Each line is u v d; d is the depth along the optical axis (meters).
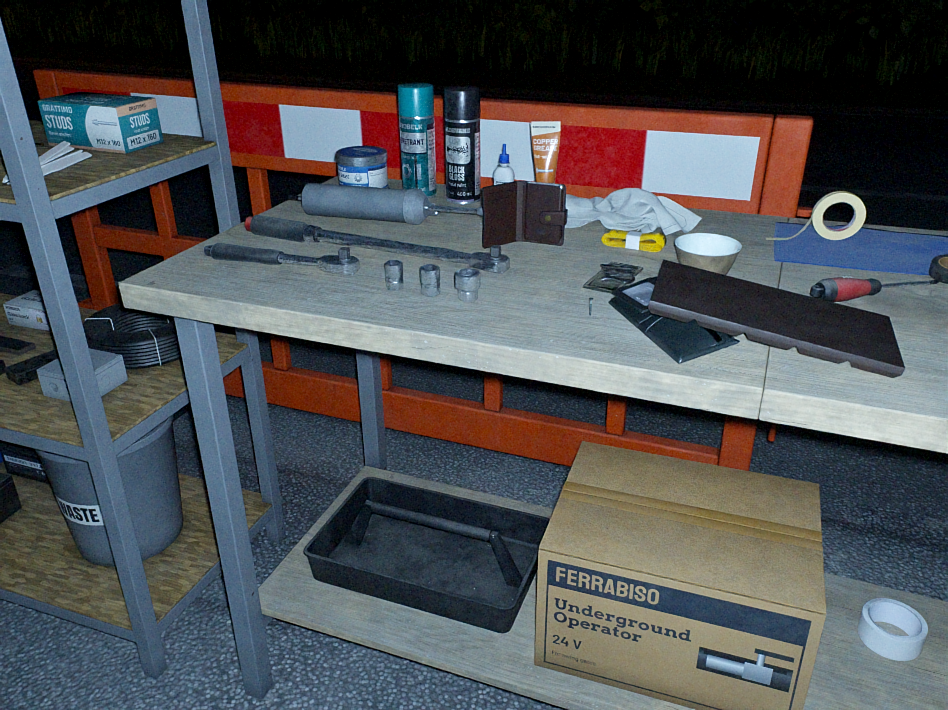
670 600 1.238
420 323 1.032
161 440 1.689
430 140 1.482
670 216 1.307
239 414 2.524
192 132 2.060
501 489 2.170
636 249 1.266
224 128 1.548
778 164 1.588
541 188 1.245
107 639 1.725
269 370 2.323
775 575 1.221
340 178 1.553
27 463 2.005
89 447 1.384
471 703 1.570
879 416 0.843
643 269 1.192
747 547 1.277
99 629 1.630
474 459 2.295
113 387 1.563
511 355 0.973
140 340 1.613
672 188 1.681
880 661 1.407
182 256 1.255
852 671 1.388
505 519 1.667
